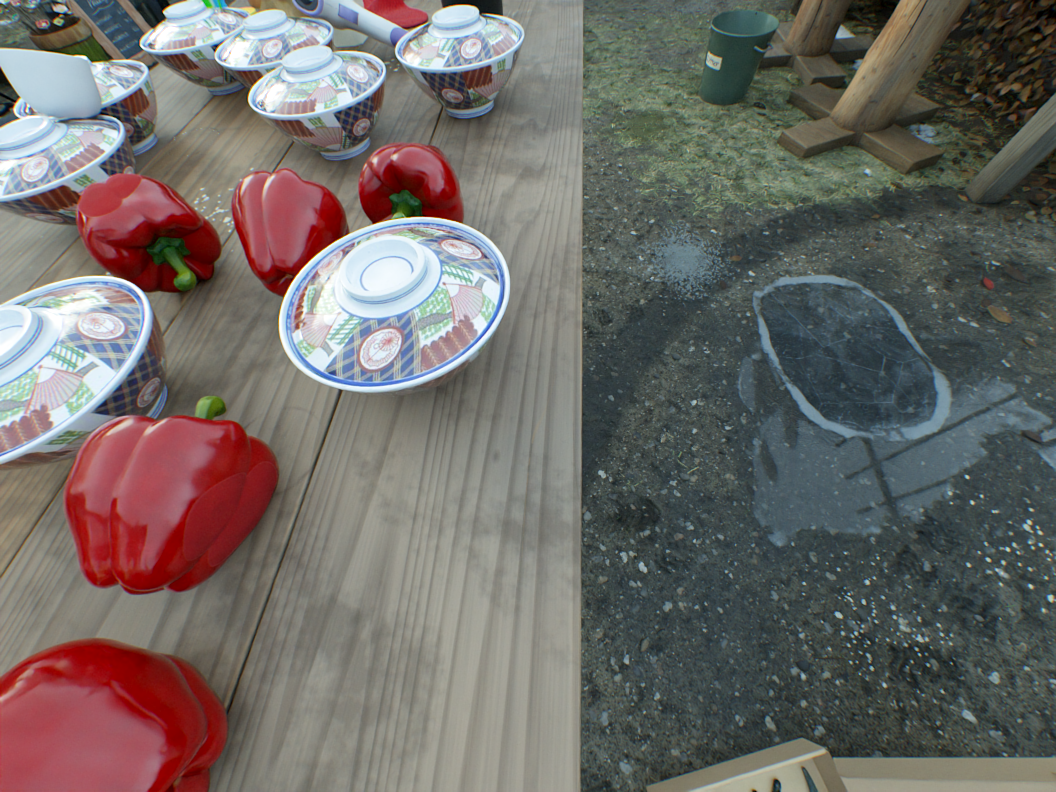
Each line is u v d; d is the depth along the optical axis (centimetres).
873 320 118.7
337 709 19.3
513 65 43.3
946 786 56.8
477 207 38.6
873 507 92.3
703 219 147.6
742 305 125.6
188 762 15.3
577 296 31.7
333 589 22.1
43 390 21.6
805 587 85.3
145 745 14.6
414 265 23.6
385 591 21.8
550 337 29.8
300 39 46.1
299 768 18.3
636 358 118.7
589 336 124.3
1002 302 118.2
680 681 78.9
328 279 24.0
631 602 86.6
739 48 166.8
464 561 22.3
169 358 31.9
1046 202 136.8
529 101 48.6
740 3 246.0
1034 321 114.0
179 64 50.9
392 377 21.3
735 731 74.5
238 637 21.2
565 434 25.7
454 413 27.2
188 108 55.6
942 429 100.3
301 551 23.3
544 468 24.6
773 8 237.4
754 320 122.3
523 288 32.6
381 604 21.5
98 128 38.6
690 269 135.3
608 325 125.9
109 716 14.6
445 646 20.3
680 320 124.6
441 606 21.2
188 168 47.1
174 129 52.6
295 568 22.8
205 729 16.3
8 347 21.5
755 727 74.5
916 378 108.0
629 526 94.6
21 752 13.1
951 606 81.5
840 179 152.9
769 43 166.3
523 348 29.5
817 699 75.8
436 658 20.0
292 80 38.9
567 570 21.6
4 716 13.6
